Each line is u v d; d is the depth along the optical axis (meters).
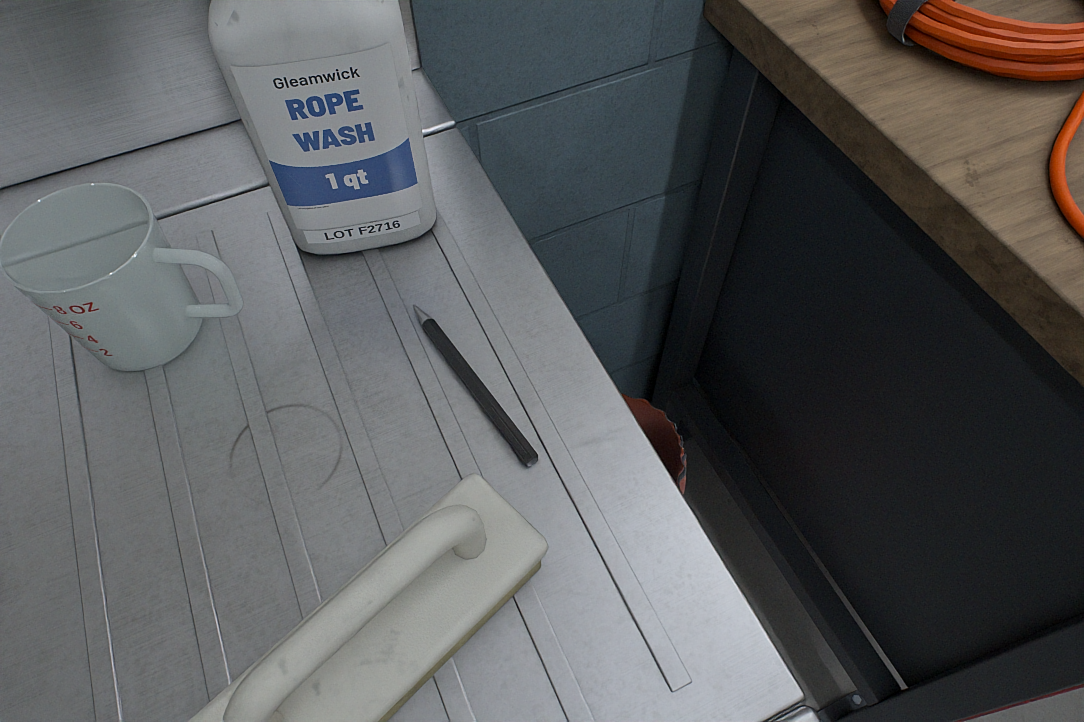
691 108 0.848
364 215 0.491
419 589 0.355
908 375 0.768
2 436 0.445
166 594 0.391
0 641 0.379
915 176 0.567
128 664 0.372
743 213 0.932
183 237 0.532
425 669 0.339
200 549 0.402
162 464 0.431
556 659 0.369
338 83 0.407
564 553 0.400
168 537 0.408
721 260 0.999
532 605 0.383
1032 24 0.579
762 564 1.298
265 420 0.446
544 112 0.757
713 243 0.956
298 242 0.510
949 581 0.830
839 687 1.186
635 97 0.796
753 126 0.805
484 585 0.356
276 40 0.380
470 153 0.577
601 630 0.378
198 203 0.550
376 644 0.341
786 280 0.910
